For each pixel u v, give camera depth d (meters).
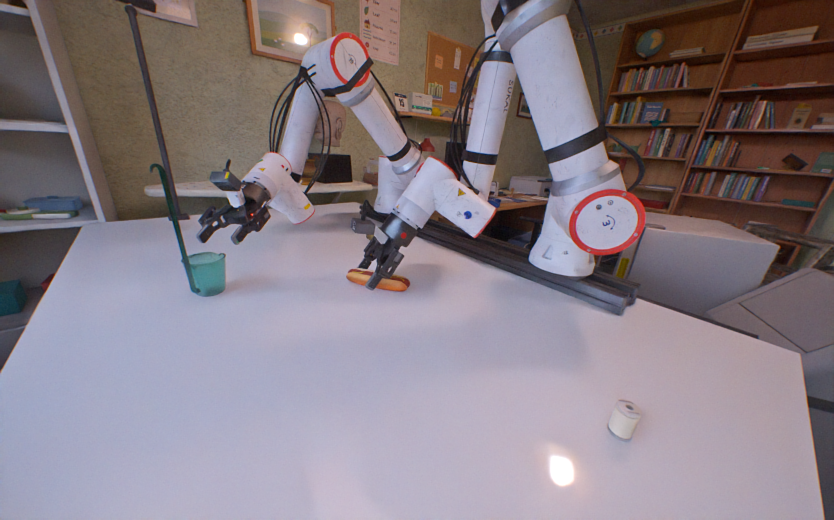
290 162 0.882
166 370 0.400
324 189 1.565
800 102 2.232
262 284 0.648
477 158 0.671
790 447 0.347
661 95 2.792
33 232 1.231
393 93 1.972
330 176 1.667
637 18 2.876
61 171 1.228
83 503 0.254
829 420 0.683
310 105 0.869
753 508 0.283
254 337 0.477
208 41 1.409
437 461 0.307
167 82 1.365
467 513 0.264
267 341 0.469
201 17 1.369
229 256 0.785
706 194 2.571
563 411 0.376
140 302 0.552
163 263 0.719
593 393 0.408
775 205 2.246
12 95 1.097
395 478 0.288
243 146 1.628
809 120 2.216
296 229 1.054
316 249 0.875
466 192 0.620
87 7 1.160
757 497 0.292
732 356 0.506
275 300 0.588
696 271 1.173
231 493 0.268
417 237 1.051
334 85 0.786
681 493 0.291
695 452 0.334
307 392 0.380
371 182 1.862
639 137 3.008
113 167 1.340
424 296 0.641
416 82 2.183
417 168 1.013
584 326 0.567
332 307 0.577
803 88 2.089
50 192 1.227
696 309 1.211
